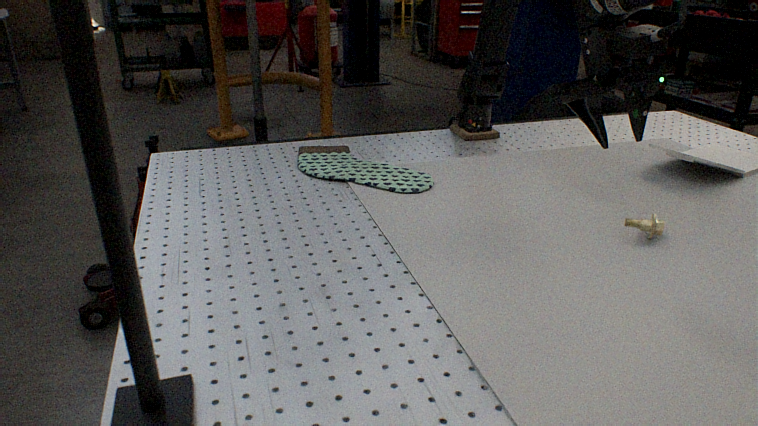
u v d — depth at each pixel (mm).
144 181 2282
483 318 567
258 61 1795
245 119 4137
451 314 573
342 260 677
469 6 5806
